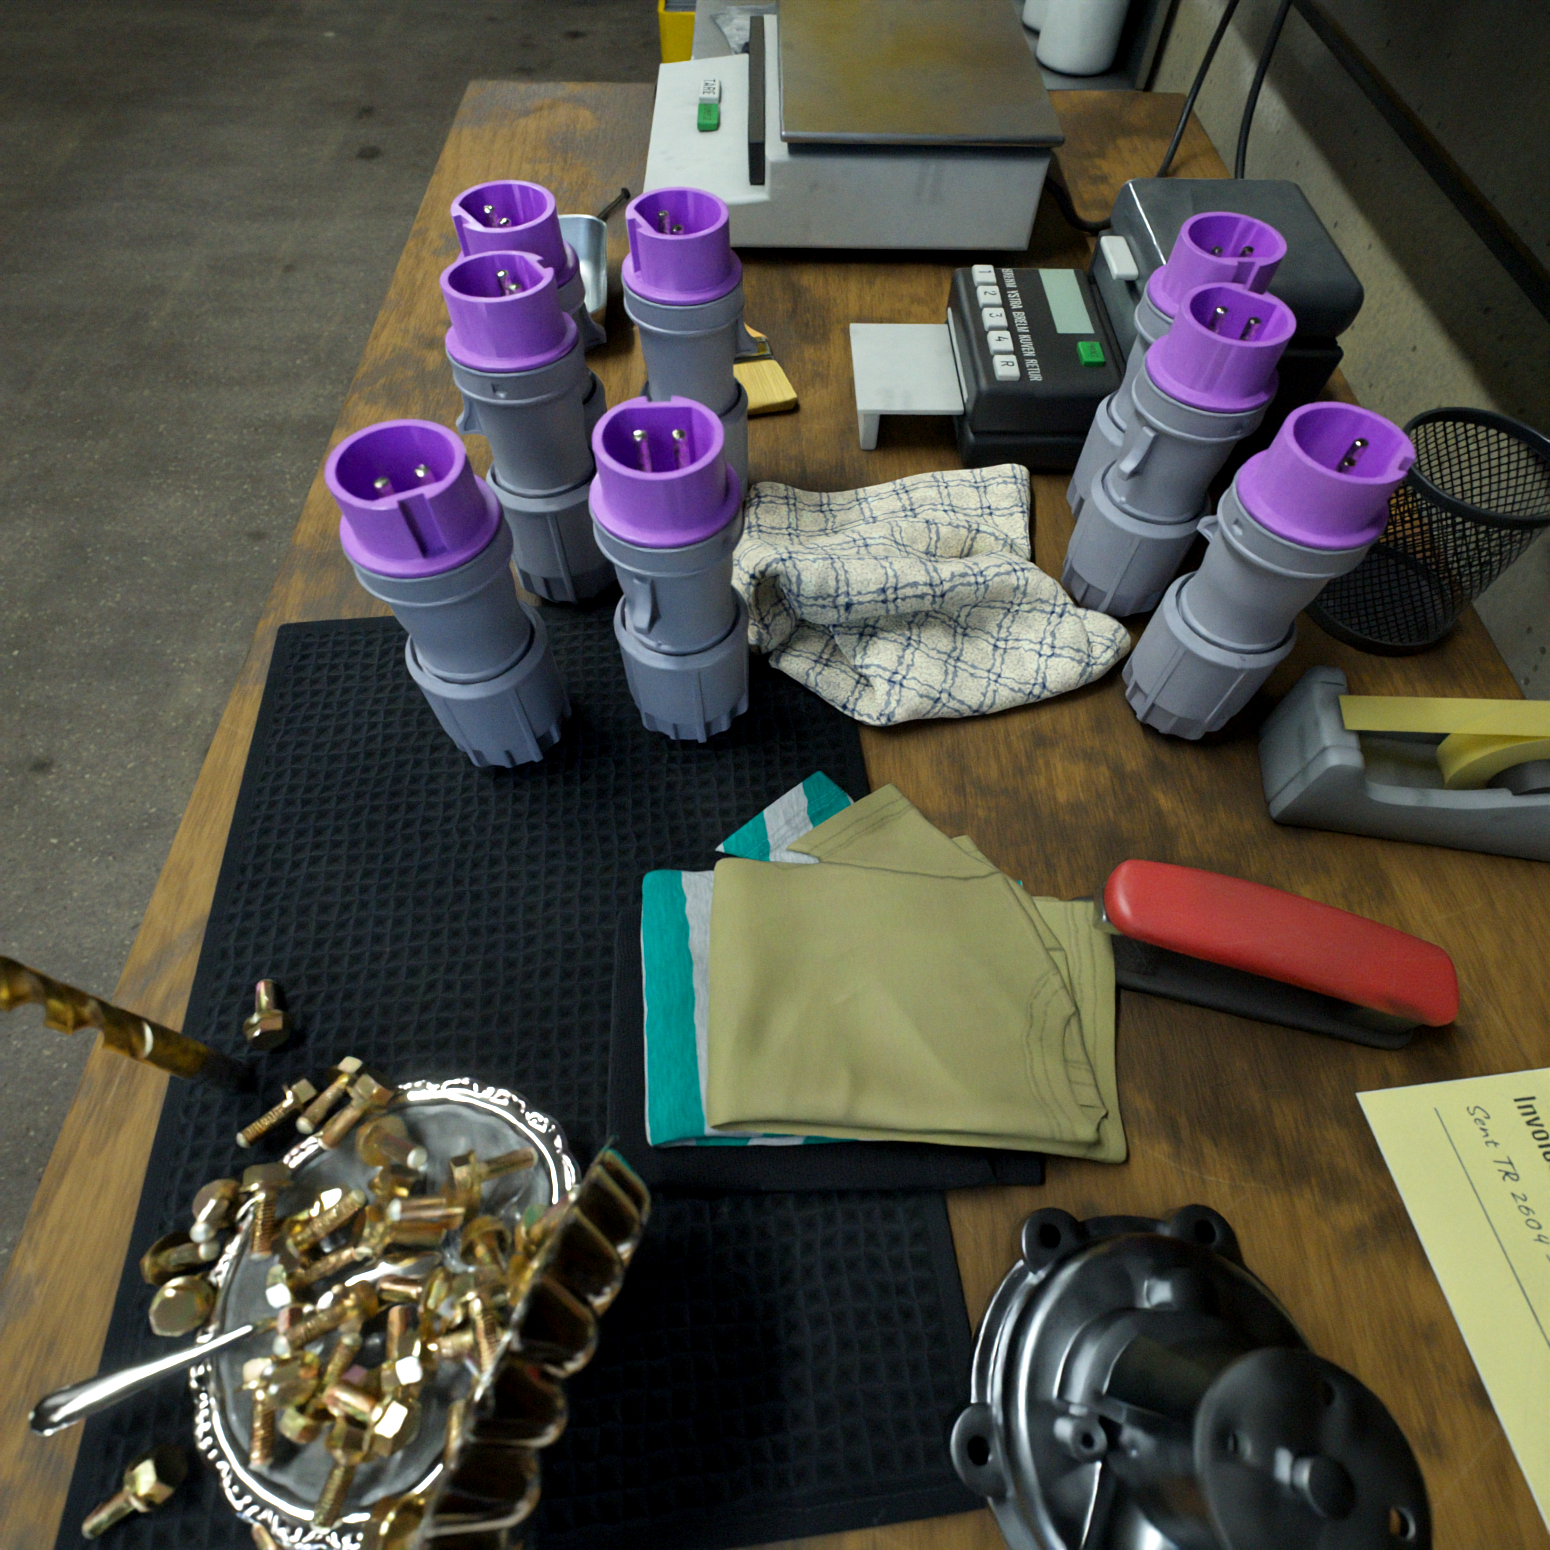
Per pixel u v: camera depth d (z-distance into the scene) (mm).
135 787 1444
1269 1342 285
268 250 2285
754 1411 294
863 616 427
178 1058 304
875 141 587
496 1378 192
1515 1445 295
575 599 463
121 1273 313
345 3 3123
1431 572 496
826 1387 298
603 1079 349
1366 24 602
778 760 429
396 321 616
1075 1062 348
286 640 461
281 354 2057
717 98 696
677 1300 310
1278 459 319
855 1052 330
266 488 1820
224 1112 339
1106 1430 264
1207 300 369
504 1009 362
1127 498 420
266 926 379
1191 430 372
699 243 379
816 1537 280
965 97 614
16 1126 1171
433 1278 291
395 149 2579
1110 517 426
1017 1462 267
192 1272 308
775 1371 300
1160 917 331
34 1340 302
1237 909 332
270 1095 343
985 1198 332
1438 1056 364
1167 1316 268
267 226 2345
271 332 2100
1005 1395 278
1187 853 410
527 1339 200
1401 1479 209
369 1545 250
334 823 405
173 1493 277
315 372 2024
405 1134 320
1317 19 674
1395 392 577
